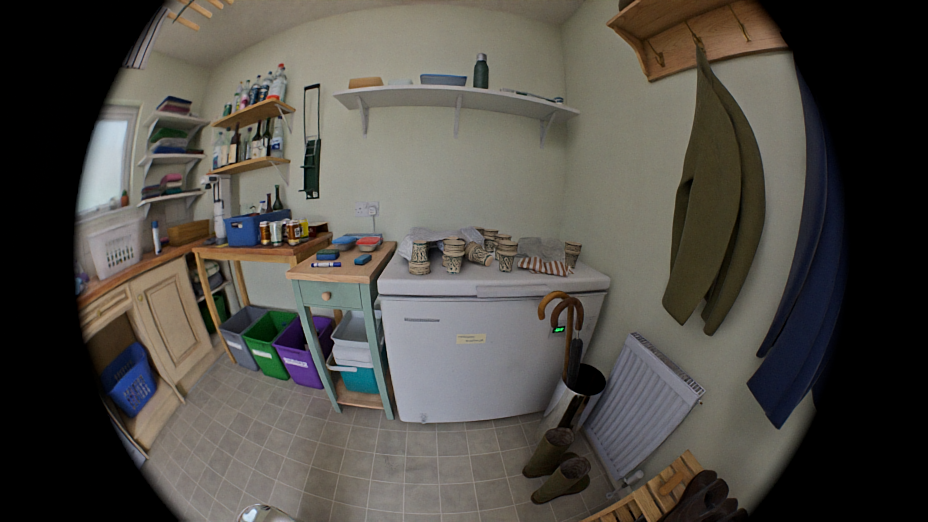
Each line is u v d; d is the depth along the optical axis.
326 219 1.178
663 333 0.545
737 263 0.242
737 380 0.201
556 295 0.627
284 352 0.894
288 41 0.767
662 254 0.588
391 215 1.220
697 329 0.403
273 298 1.260
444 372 0.830
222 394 0.653
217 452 0.303
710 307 0.344
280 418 0.732
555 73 1.069
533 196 1.277
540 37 0.982
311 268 0.734
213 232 0.969
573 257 0.879
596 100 0.852
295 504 0.319
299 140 1.023
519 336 0.819
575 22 0.781
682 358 0.436
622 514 0.224
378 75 0.983
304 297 0.723
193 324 0.677
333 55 0.889
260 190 1.058
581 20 0.723
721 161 0.251
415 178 1.181
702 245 0.350
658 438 0.360
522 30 0.961
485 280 0.745
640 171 0.669
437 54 0.983
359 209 1.179
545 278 0.779
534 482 0.608
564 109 0.930
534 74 1.066
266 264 1.191
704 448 0.199
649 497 0.177
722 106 0.190
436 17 0.892
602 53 0.689
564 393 0.697
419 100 0.988
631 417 0.520
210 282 0.932
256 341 0.880
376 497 0.502
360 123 1.056
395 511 0.454
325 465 0.582
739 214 0.246
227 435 0.438
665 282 0.568
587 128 0.978
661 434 0.357
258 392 0.824
